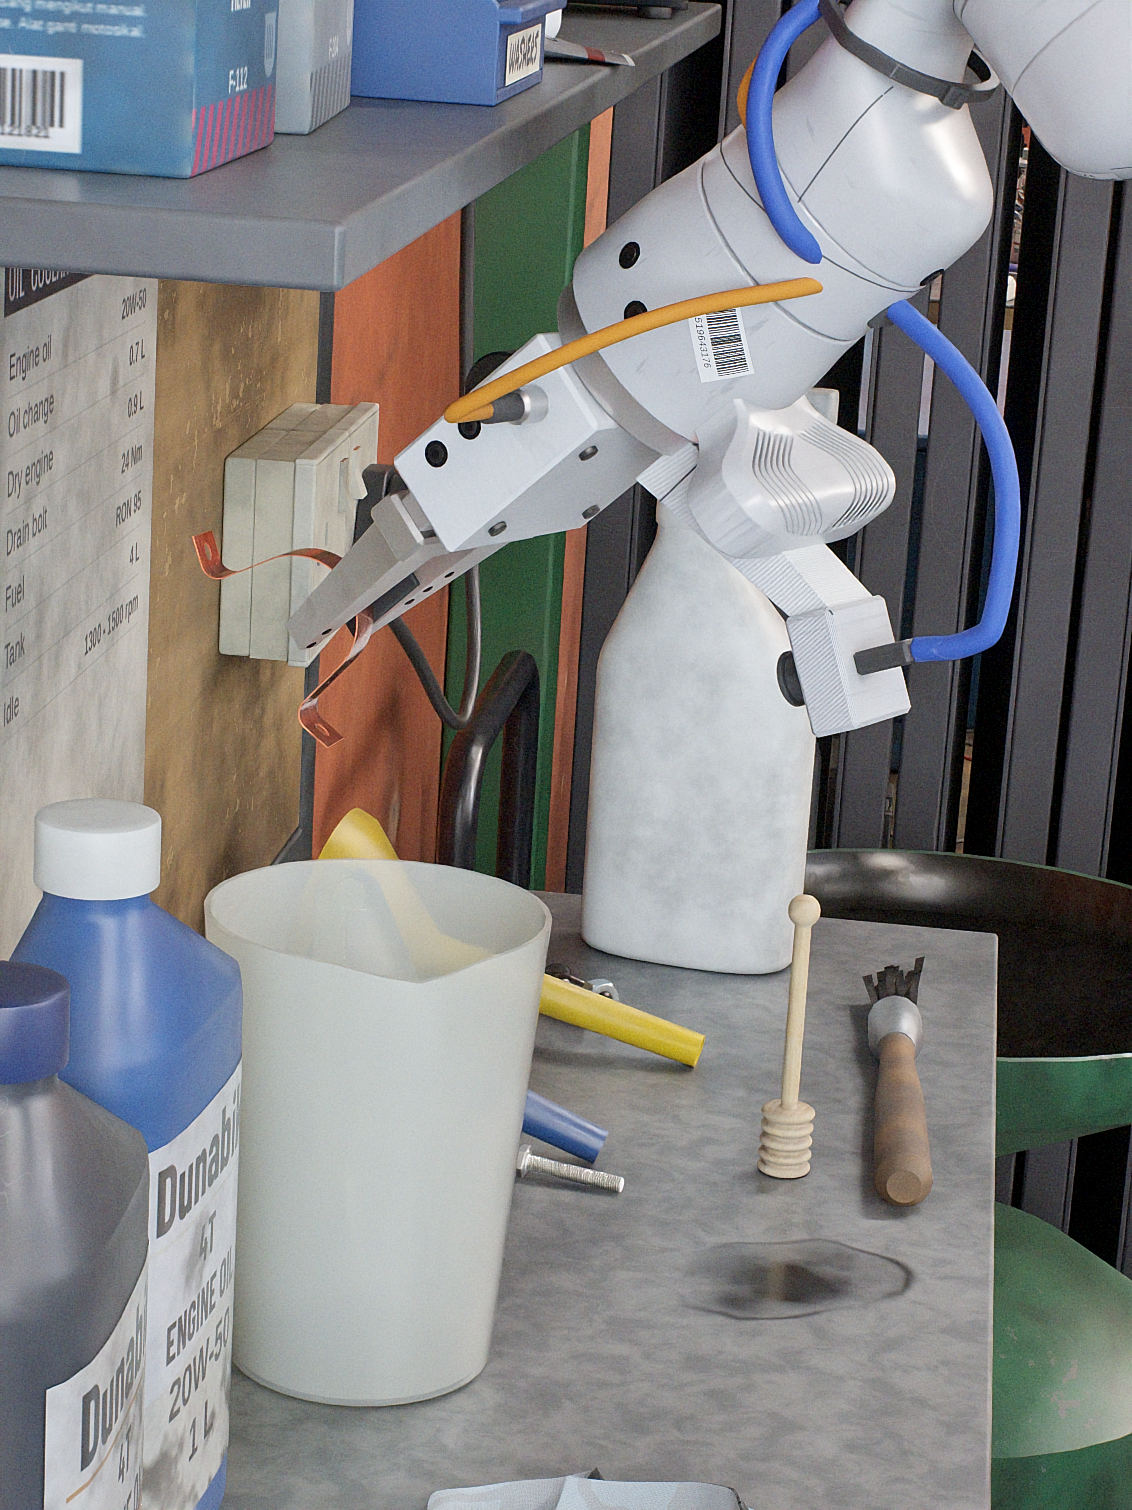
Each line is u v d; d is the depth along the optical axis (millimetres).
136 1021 926
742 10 2229
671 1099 1399
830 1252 1259
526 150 924
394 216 724
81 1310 798
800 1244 1264
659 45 1268
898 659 998
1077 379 2265
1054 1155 2405
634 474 1082
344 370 1835
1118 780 2743
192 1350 980
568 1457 1090
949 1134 1380
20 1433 791
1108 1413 1948
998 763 2406
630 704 1536
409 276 2020
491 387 973
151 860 936
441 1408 1118
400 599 1116
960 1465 1101
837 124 957
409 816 2212
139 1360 864
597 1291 1214
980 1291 1233
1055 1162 2406
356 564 1075
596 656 2352
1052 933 2164
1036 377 2318
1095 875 2349
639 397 1005
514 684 2015
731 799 1531
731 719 1522
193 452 1333
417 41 941
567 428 1014
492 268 2234
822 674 1005
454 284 2199
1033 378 2360
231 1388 1123
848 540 2865
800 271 974
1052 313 2256
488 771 2322
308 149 800
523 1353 1161
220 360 1367
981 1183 1332
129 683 1260
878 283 978
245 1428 1096
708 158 996
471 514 1037
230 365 1386
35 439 1101
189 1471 991
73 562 1163
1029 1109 1833
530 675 2066
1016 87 937
